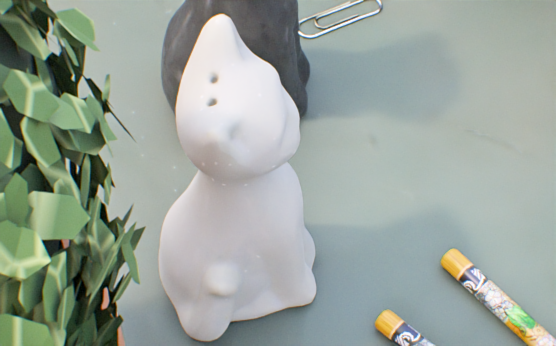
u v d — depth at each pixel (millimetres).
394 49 475
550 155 451
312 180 446
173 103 448
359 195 443
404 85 467
